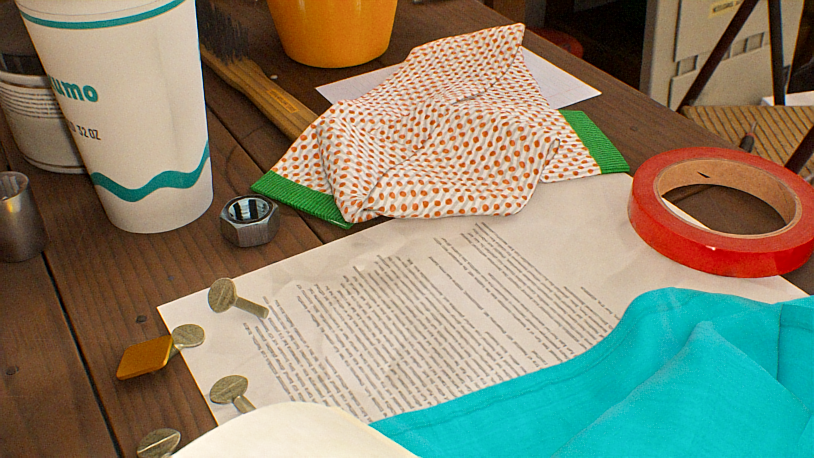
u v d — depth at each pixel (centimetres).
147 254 46.3
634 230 47.1
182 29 41.8
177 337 40.3
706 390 32.3
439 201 47.1
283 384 38.2
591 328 40.8
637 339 37.1
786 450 31.4
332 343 40.3
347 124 51.9
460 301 42.5
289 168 52.0
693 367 33.3
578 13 255.7
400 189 46.8
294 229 47.9
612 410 33.3
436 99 54.7
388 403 37.1
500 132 50.0
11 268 45.5
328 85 62.2
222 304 42.0
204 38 64.3
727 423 31.8
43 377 38.9
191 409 37.2
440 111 53.4
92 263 45.7
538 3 252.8
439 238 46.8
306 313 42.0
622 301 42.3
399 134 53.6
